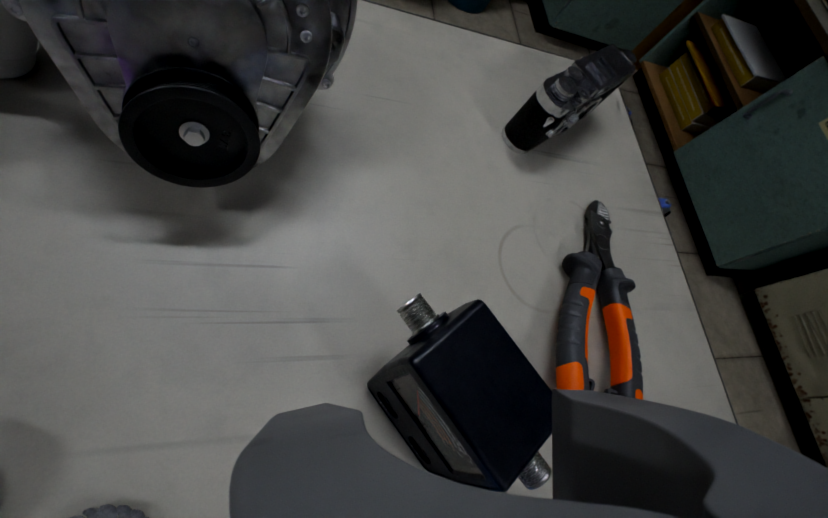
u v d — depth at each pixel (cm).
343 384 24.2
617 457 9.0
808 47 157.4
